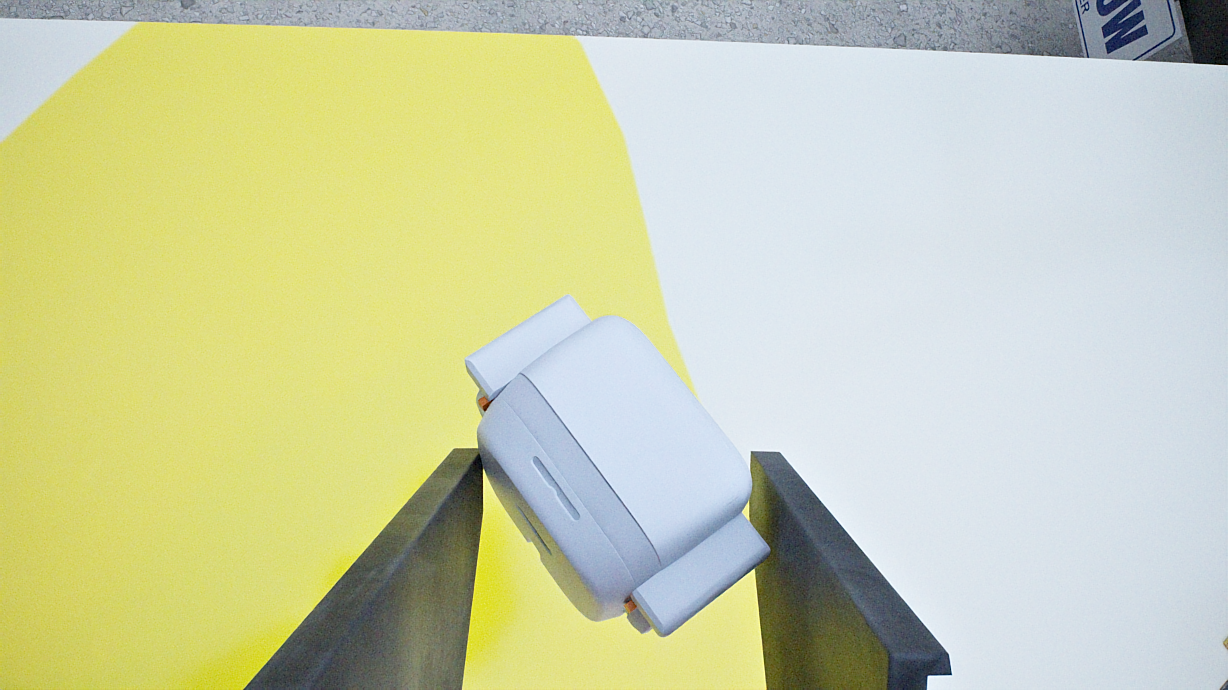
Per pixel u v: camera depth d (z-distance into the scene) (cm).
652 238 34.5
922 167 37.8
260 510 29.6
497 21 126.6
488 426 12.2
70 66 30.7
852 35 139.8
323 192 31.9
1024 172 39.0
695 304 34.4
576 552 11.5
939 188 37.8
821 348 35.3
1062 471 36.7
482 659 30.3
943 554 34.9
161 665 28.1
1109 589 36.3
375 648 7.8
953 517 35.2
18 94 30.2
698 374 33.9
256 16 118.9
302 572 29.5
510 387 12.1
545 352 12.1
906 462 35.2
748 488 11.5
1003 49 146.1
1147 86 41.5
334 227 31.8
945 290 37.0
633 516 11.1
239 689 28.5
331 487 30.2
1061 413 37.2
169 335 29.9
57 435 28.6
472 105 33.8
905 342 36.2
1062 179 39.4
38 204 29.7
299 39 32.7
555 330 12.6
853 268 36.2
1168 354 39.0
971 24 145.5
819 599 9.1
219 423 29.8
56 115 30.3
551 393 11.6
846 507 34.3
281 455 30.0
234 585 29.0
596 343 11.9
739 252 35.2
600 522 11.3
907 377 35.9
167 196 30.7
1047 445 36.8
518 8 127.7
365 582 8.2
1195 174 41.2
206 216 30.9
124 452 29.0
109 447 28.9
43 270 29.4
